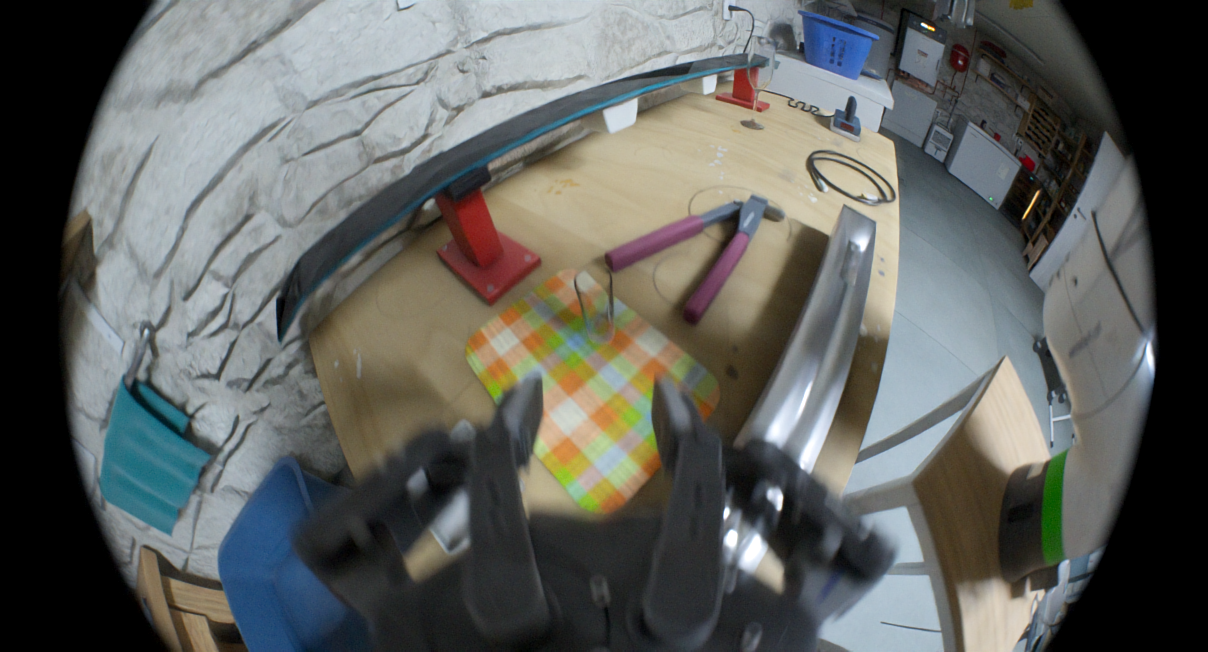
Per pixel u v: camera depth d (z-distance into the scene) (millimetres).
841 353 211
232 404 243
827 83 842
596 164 511
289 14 110
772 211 385
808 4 1087
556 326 315
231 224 187
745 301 318
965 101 1661
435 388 284
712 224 384
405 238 425
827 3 1276
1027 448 124
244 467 269
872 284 318
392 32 232
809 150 539
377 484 58
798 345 220
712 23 660
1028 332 901
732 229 387
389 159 340
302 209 269
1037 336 852
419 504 74
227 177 158
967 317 1094
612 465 233
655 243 350
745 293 324
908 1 1336
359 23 191
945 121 2131
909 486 185
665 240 355
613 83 400
